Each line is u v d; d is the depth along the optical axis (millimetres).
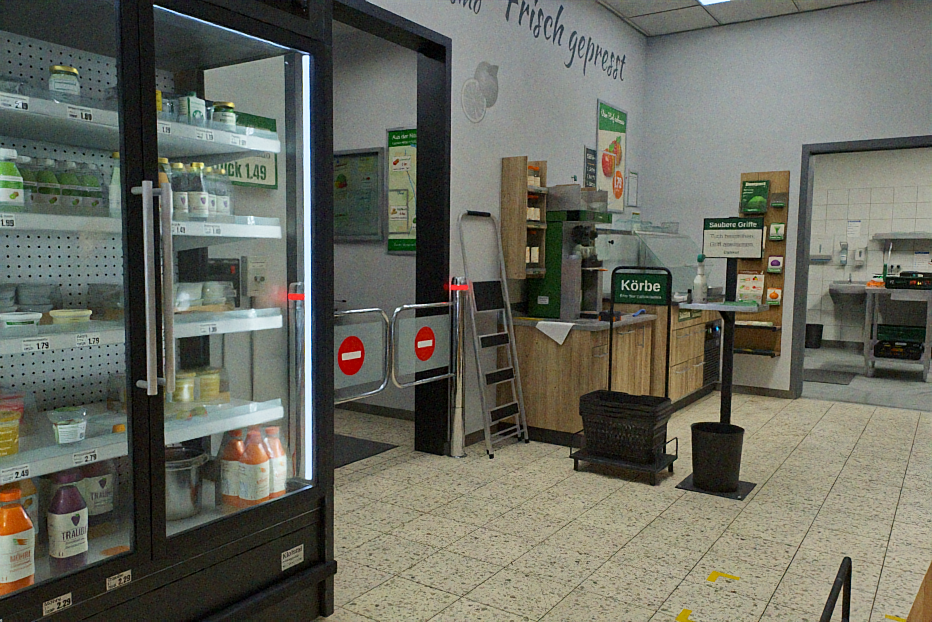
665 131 6765
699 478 3828
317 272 2260
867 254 9624
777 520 3418
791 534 3250
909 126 5728
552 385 4659
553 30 5283
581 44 5676
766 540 3176
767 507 3591
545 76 5224
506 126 4819
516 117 4919
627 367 5049
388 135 5249
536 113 5146
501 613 2499
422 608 2527
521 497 3680
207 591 2025
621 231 5538
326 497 2359
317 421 2299
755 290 6361
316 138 2226
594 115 5952
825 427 5290
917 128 5701
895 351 7479
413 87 5112
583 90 5754
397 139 5207
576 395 4571
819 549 3091
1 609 1556
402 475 4017
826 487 3919
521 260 4726
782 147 6230
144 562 1824
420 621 2439
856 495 3797
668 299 4128
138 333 1773
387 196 5283
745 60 6349
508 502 3604
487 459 4347
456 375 4328
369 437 4827
